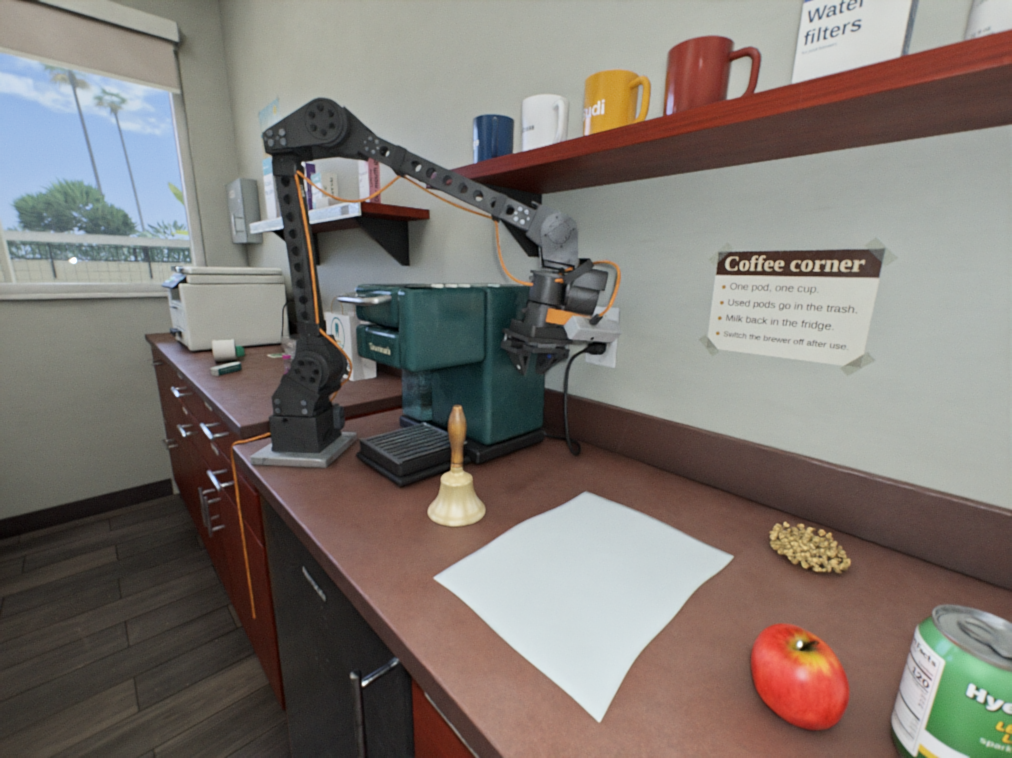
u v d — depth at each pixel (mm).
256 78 1997
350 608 581
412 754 513
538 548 558
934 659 291
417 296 636
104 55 1958
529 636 422
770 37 596
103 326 2145
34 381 2019
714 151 574
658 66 708
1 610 1626
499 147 812
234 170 2391
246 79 2093
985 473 510
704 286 708
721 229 677
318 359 766
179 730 1215
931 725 294
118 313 2174
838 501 603
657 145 552
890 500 562
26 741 1180
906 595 488
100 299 2120
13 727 1215
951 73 350
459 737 397
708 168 666
